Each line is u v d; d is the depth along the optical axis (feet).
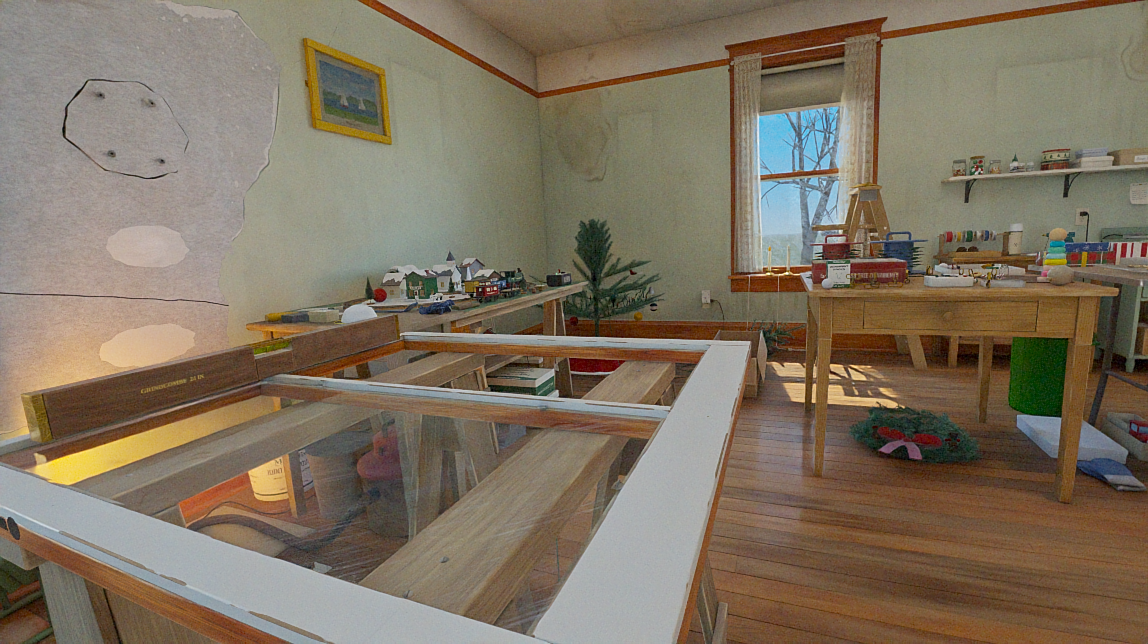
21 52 4.495
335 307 6.813
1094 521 4.785
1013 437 6.834
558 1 11.155
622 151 13.889
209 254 6.177
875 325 5.617
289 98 7.165
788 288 12.753
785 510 5.393
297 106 7.291
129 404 2.075
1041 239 10.603
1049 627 3.558
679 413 1.813
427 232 10.102
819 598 4.048
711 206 13.217
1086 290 4.722
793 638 3.656
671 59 12.982
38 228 4.660
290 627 0.848
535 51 14.026
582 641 0.791
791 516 5.270
